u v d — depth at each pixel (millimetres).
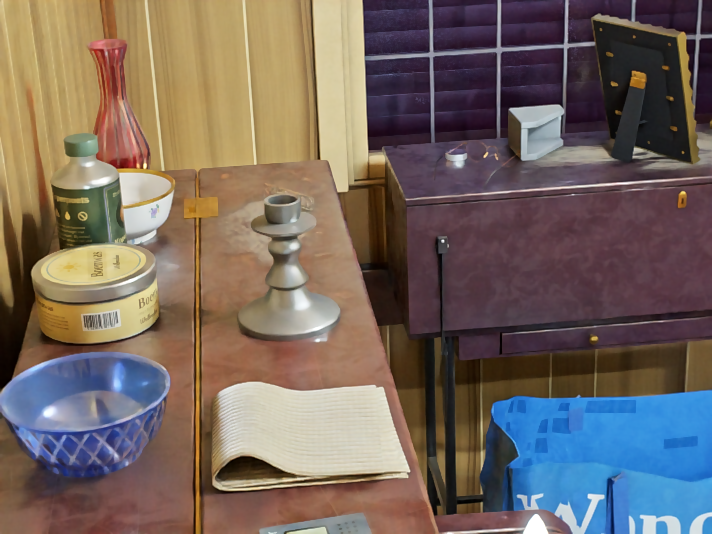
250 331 1129
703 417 2515
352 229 2700
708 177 2345
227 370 1072
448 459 2549
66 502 900
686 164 2408
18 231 1322
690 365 2912
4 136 1285
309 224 1114
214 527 865
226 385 1048
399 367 2833
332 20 2520
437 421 2894
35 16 1568
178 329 1147
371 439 948
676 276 2419
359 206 2683
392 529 855
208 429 984
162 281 1246
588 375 2893
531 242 2361
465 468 2948
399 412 998
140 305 1134
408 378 2845
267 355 1094
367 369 1064
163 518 877
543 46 2634
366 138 2648
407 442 956
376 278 2704
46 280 1123
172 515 880
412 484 904
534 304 2409
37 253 1435
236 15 2508
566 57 2648
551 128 2535
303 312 1132
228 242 1332
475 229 2339
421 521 863
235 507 886
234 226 1373
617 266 2398
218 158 2611
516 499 2266
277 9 2512
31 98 1482
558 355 2865
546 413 2470
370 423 969
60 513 888
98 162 1224
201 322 1160
